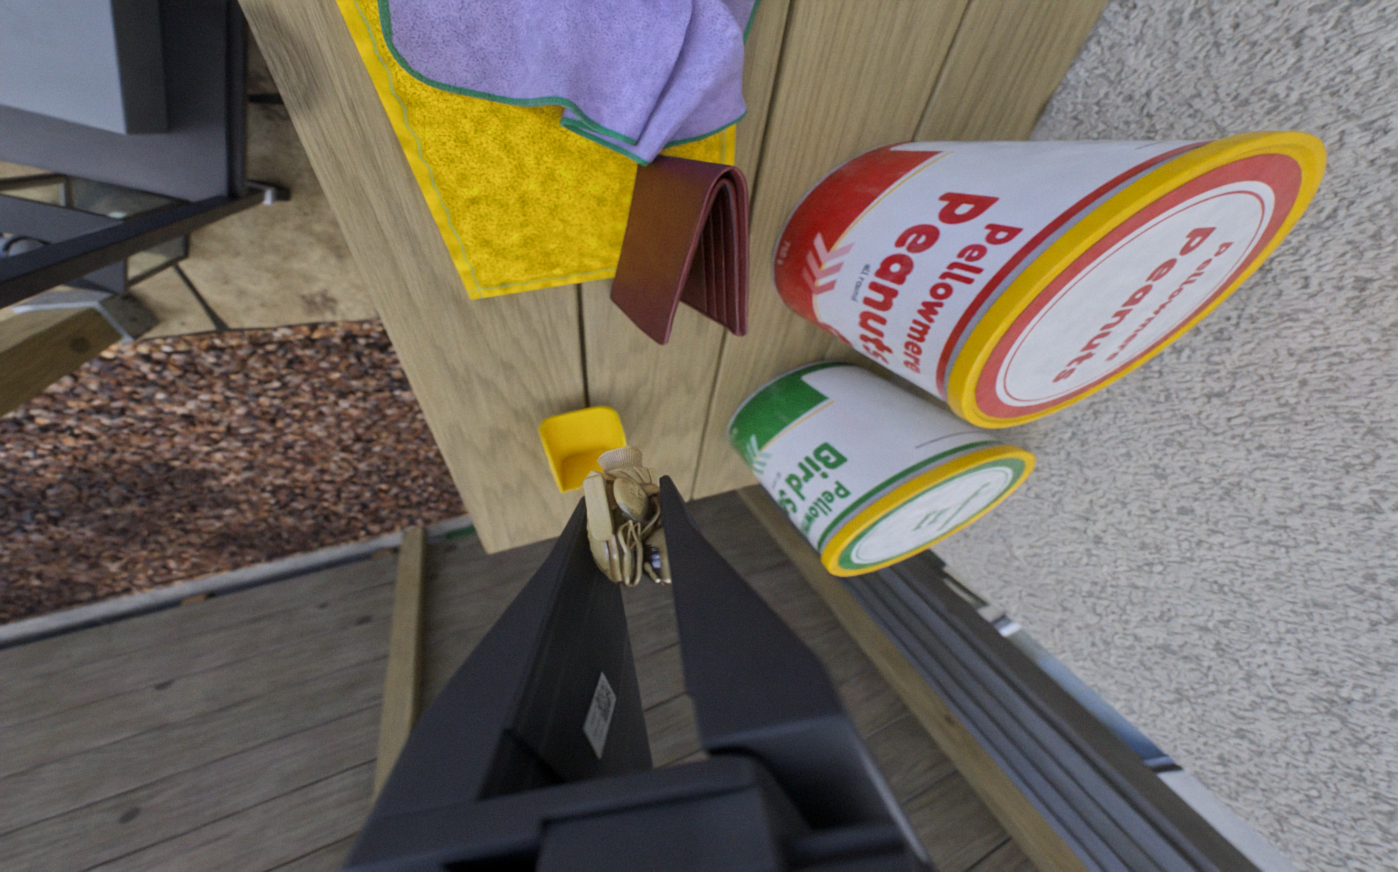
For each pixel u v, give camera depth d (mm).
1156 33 267
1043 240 170
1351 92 214
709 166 178
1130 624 347
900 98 270
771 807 53
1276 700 283
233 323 953
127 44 478
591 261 266
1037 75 294
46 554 1166
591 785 58
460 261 238
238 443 1145
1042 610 408
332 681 1218
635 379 352
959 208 202
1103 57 291
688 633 76
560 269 262
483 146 207
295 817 978
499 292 258
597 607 109
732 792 53
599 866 50
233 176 650
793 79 240
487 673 80
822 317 296
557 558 108
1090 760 1084
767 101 243
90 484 1080
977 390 212
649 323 230
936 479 281
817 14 223
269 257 897
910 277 214
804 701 60
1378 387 225
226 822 967
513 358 297
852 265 247
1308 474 252
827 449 338
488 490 380
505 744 68
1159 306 222
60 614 1319
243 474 1215
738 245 200
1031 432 383
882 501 288
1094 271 175
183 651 1273
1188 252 193
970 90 284
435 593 1459
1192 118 262
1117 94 289
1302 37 223
